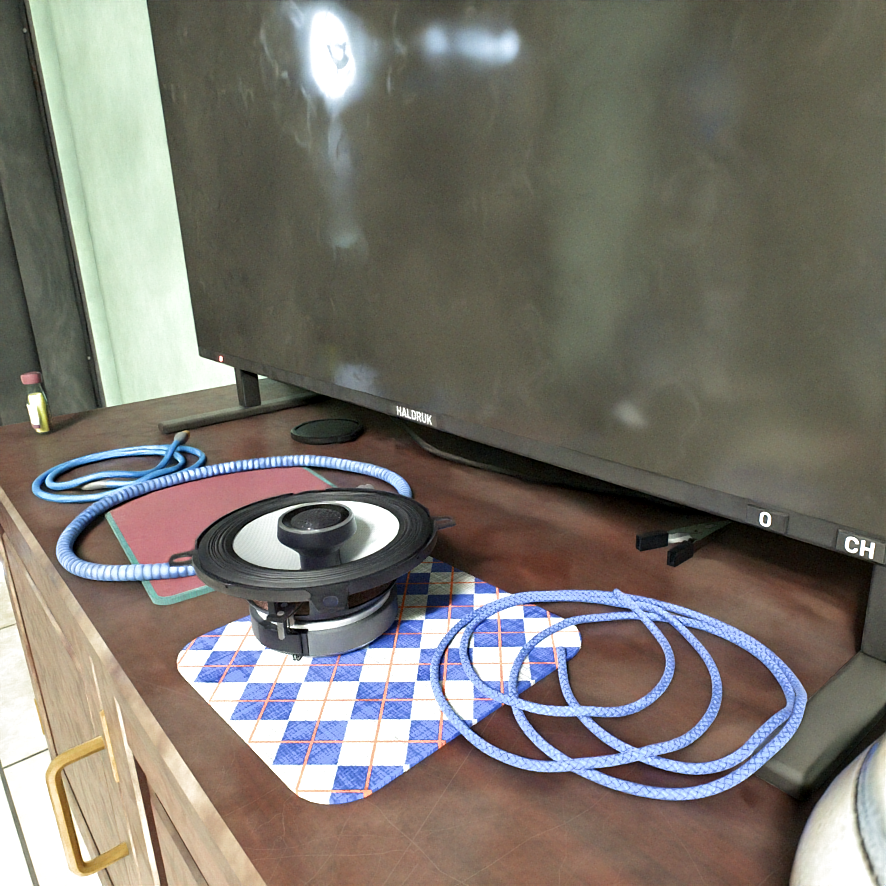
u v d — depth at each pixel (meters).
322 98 0.586
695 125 0.345
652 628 0.385
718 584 0.436
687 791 0.276
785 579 0.438
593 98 0.386
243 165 0.721
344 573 0.343
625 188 0.383
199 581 0.460
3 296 1.781
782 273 0.329
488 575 0.460
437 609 0.418
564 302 0.434
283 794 0.290
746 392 0.356
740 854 0.254
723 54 0.327
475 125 0.459
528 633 0.390
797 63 0.304
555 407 0.459
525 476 0.618
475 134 0.460
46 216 1.808
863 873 0.143
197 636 0.405
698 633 0.387
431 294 0.532
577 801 0.280
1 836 1.023
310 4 0.569
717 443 0.374
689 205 0.357
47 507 0.609
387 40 0.507
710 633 0.386
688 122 0.348
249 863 0.259
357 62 0.539
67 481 0.636
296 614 0.361
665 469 0.404
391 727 0.322
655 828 0.266
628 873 0.248
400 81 0.506
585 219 0.408
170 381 1.619
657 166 0.366
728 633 0.378
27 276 1.800
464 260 0.496
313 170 0.621
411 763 0.300
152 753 0.337
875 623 0.334
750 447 0.360
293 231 0.672
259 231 0.726
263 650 0.385
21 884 0.945
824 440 0.331
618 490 0.577
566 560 0.475
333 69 0.565
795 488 0.347
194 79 0.764
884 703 0.313
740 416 0.361
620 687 0.346
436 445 0.730
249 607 0.394
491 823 0.271
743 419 0.360
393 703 0.338
